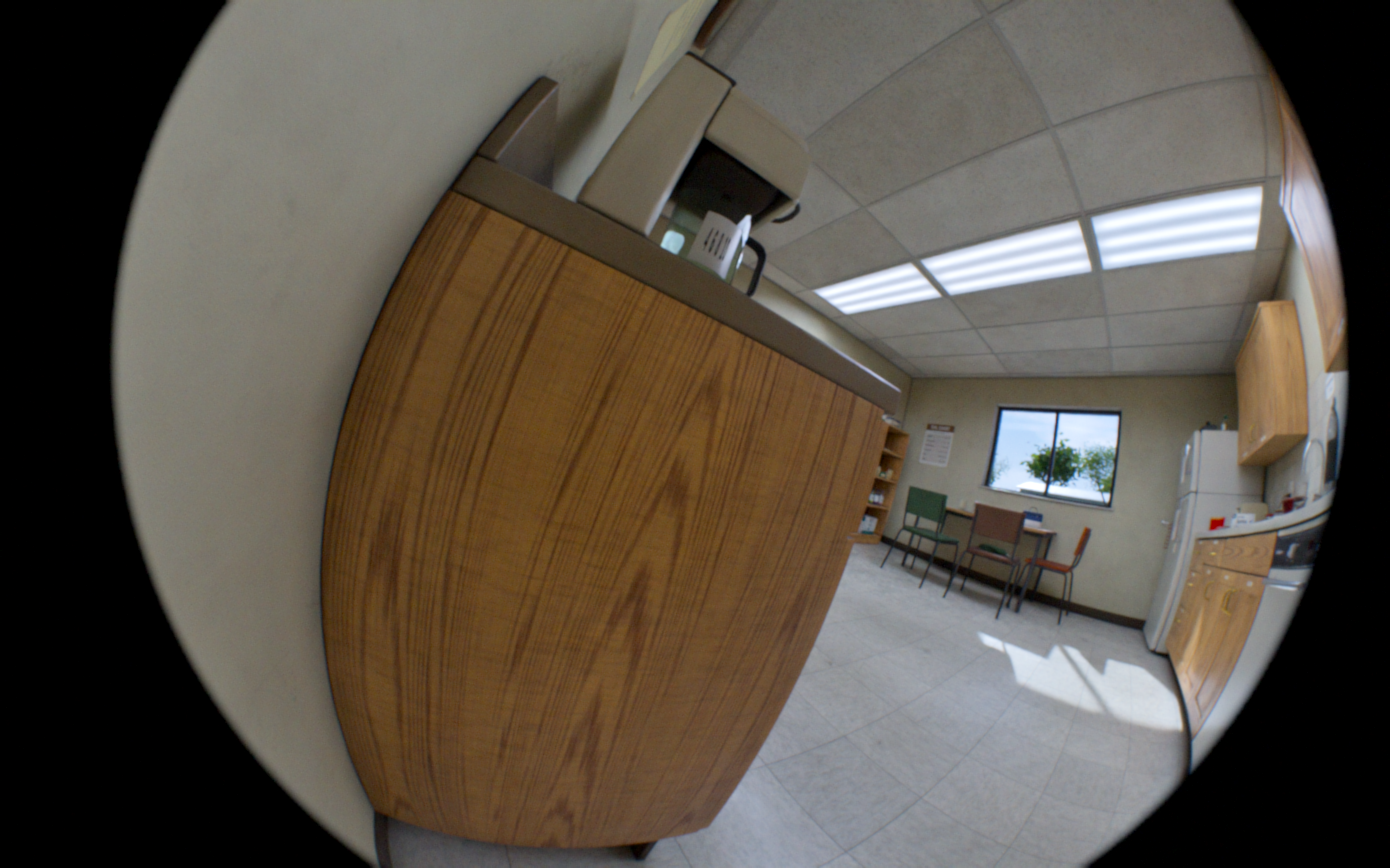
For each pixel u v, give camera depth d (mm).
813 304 3644
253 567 51
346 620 122
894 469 4041
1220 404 1153
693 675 262
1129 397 2078
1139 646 872
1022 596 1847
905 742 584
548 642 204
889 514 4095
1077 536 2094
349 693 100
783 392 321
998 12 641
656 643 248
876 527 3883
